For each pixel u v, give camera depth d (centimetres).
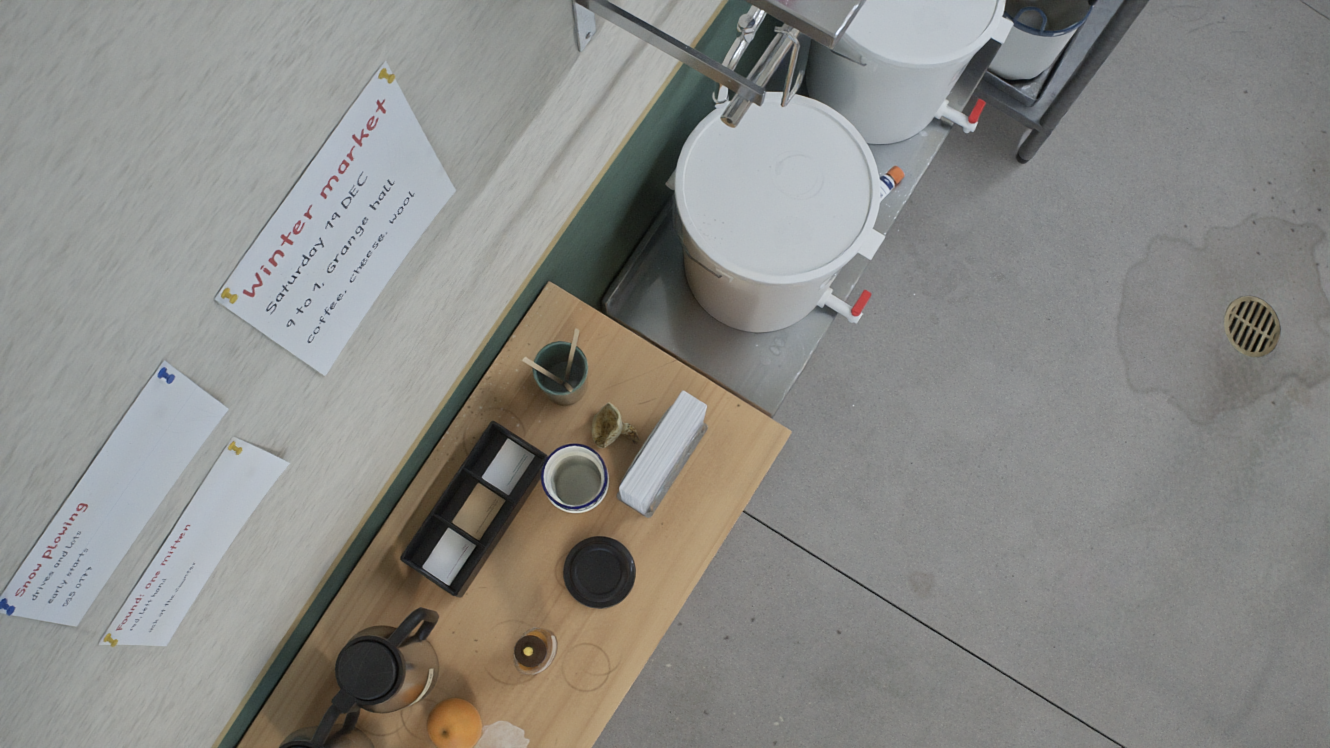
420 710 155.5
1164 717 246.0
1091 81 278.6
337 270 100.9
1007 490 257.1
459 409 165.5
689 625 251.1
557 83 125.4
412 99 95.8
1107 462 258.4
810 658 249.5
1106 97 277.7
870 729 246.1
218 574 115.3
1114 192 272.3
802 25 91.3
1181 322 265.4
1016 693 247.5
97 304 70.6
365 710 155.5
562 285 179.2
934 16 186.5
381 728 155.0
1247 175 273.5
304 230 91.0
